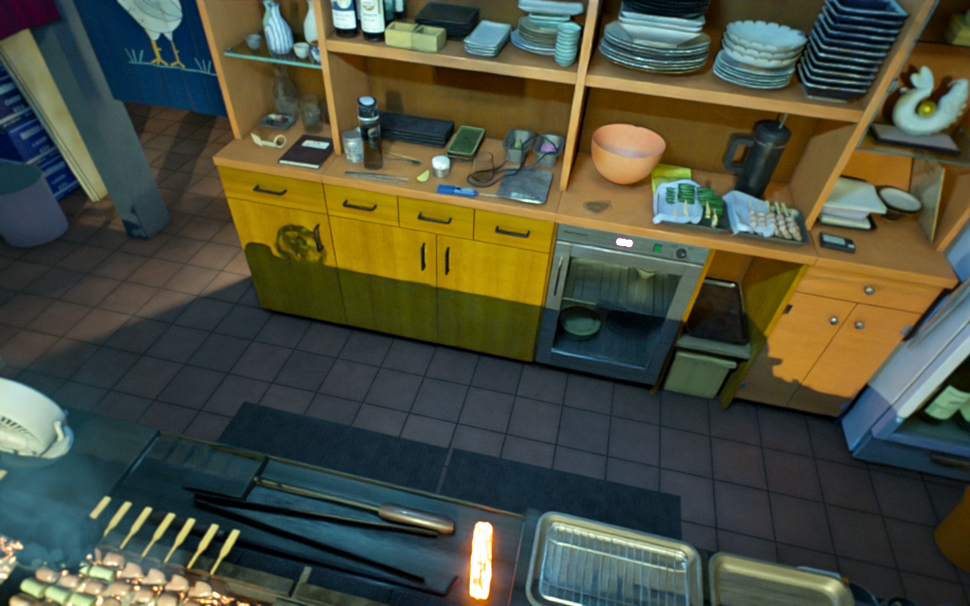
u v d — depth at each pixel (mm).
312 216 2173
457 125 2287
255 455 1014
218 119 4152
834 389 2217
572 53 1737
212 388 2376
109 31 2411
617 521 2031
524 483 2122
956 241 1879
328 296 2465
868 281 1864
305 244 2282
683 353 2312
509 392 2440
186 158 3726
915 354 1974
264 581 794
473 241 2082
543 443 2260
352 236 2197
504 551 925
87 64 2514
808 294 1952
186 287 2820
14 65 2816
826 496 2151
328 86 1954
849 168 2059
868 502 2142
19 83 2860
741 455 2266
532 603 812
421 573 893
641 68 1744
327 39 1847
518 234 2016
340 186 2047
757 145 1891
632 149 2131
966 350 1772
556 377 2514
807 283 1920
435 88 2201
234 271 2927
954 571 1965
